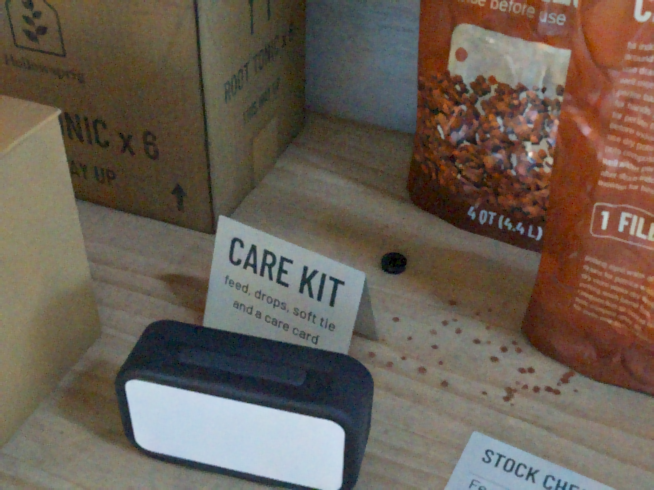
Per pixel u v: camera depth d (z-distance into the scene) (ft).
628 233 1.570
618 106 1.469
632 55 1.417
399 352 1.813
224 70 1.941
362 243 2.119
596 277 1.639
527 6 1.847
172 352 1.443
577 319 1.724
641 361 1.695
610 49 1.427
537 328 1.818
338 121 2.614
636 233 1.563
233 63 1.978
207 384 1.391
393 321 1.891
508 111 1.963
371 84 2.536
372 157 2.449
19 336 1.548
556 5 1.810
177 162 2.023
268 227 2.164
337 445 1.401
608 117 1.481
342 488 1.471
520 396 1.720
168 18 1.784
